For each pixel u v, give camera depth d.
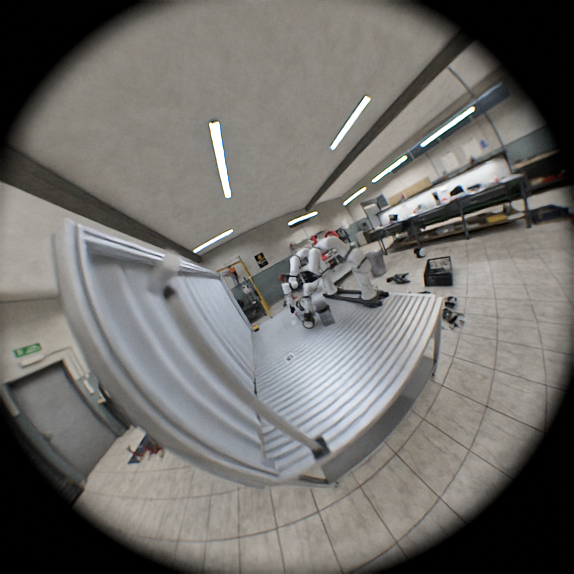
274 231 5.394
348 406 0.299
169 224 2.002
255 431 0.319
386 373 0.328
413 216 1.925
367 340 0.540
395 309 0.582
